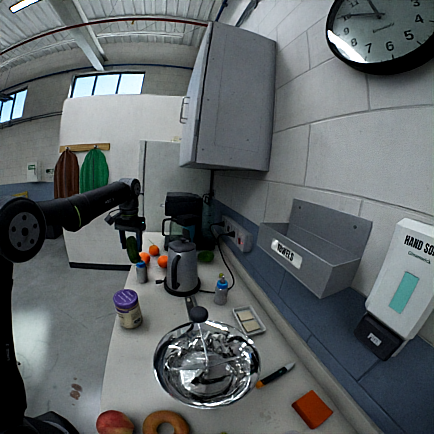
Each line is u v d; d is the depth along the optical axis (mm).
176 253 655
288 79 489
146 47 2450
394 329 135
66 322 1083
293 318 485
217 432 189
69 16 657
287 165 554
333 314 340
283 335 493
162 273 832
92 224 1915
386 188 237
